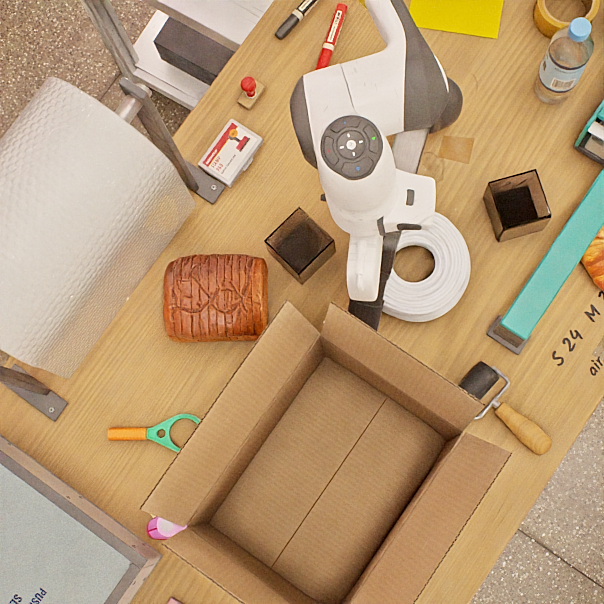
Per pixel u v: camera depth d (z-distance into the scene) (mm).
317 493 1542
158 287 1623
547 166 1622
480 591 2317
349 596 1420
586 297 1578
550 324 1574
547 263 1498
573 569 2314
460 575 1511
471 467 1294
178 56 2349
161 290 1622
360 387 1568
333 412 1564
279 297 1608
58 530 1548
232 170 1635
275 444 1560
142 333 1610
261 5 1851
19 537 1549
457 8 1681
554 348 1566
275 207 1637
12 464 1467
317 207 1632
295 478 1548
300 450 1556
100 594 1526
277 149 1655
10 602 1531
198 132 1669
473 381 1525
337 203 1170
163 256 1632
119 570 1531
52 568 1537
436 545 1252
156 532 1520
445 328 1582
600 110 1526
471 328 1580
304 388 1574
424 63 1149
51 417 1589
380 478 1539
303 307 1603
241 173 1651
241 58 1689
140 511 1557
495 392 1559
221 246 1630
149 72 2448
